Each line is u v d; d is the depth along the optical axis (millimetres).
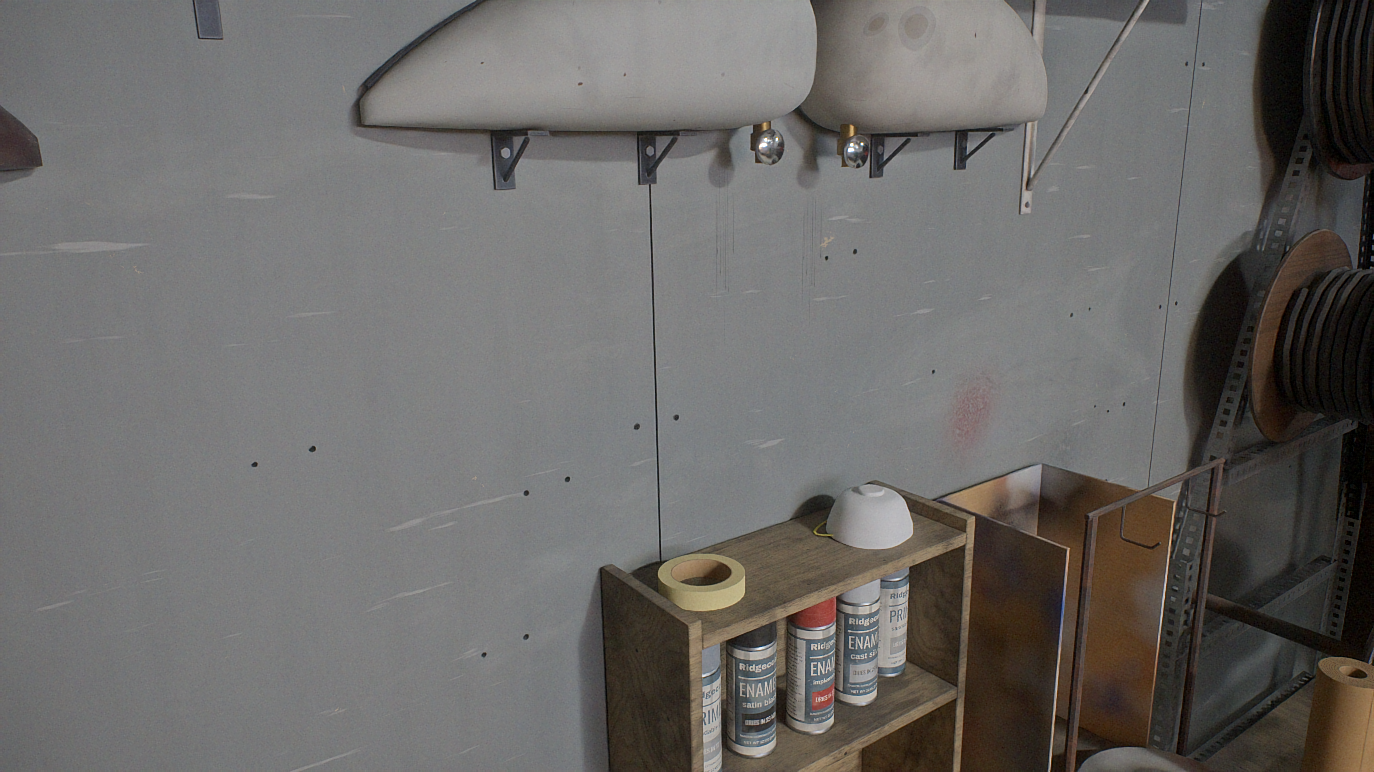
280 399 951
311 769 1047
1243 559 2375
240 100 879
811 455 1408
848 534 1312
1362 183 2350
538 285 1093
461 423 1070
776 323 1317
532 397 1117
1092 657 1716
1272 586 2400
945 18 1158
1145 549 1602
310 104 914
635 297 1173
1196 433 2101
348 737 1065
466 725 1151
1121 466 1940
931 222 1462
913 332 1488
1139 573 1618
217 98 868
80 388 850
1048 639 1438
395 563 1057
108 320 852
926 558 1304
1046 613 1433
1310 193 2196
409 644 1086
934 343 1522
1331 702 1358
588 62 925
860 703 1366
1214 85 1862
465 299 1045
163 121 847
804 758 1258
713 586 1152
